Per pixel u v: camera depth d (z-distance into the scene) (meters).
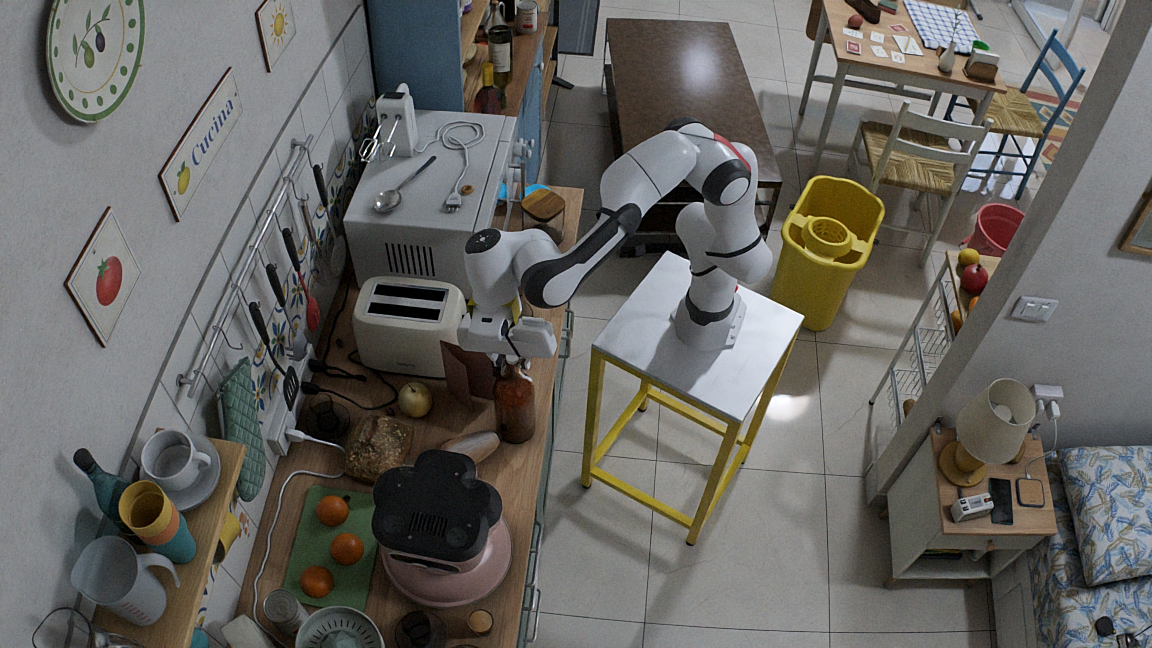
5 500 0.814
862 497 2.793
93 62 0.918
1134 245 1.686
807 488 2.809
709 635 2.452
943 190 3.192
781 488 2.805
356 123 2.124
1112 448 2.186
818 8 3.809
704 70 3.603
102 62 0.940
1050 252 1.754
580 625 2.452
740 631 2.464
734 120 3.377
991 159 4.103
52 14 0.778
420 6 2.027
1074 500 2.130
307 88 1.744
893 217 3.727
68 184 0.924
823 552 2.653
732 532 2.689
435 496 1.524
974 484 2.192
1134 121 1.429
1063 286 1.837
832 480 2.833
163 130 1.164
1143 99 1.382
